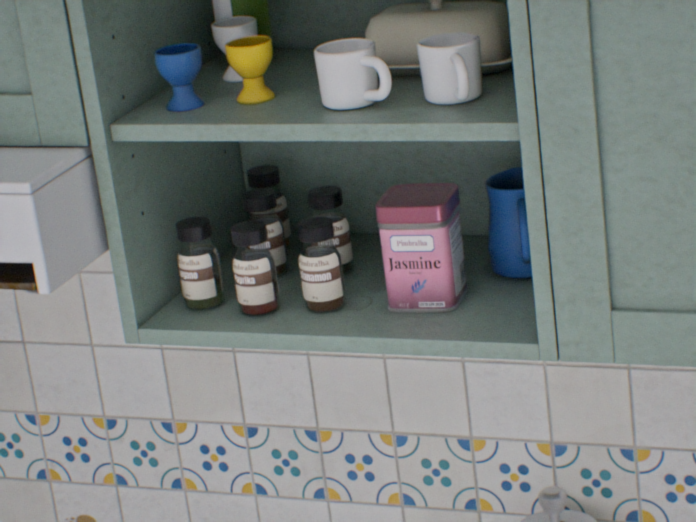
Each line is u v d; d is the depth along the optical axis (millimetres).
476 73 1974
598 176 1869
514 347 1971
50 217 2010
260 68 2060
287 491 2530
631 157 1859
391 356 2404
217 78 2186
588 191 1879
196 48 2081
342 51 2036
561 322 1940
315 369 2447
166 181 2180
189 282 2141
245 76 2067
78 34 2019
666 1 1793
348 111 2001
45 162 2032
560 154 1875
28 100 2068
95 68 2032
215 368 2500
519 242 2110
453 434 2410
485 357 1987
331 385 2447
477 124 1910
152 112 2085
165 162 2176
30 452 2657
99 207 2100
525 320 2021
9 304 2579
